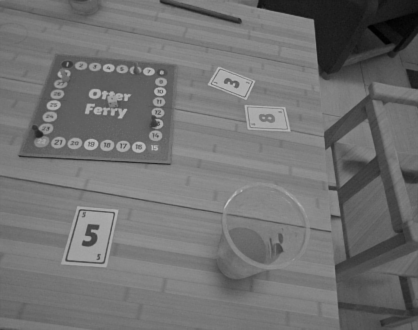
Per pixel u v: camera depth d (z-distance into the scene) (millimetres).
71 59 611
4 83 564
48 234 439
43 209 456
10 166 484
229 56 685
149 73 620
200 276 437
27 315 386
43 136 514
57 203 463
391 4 1473
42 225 444
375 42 2069
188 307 415
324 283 456
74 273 417
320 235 494
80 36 654
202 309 416
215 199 502
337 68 1727
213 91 623
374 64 1944
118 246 443
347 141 1583
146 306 409
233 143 564
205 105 602
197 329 403
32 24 653
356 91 1790
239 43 713
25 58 602
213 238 468
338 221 1341
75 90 573
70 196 472
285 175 544
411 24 1805
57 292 403
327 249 484
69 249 432
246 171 537
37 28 649
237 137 572
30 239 432
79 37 652
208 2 780
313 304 438
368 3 1396
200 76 640
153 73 621
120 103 571
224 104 609
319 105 644
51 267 417
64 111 545
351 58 1781
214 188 512
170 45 677
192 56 668
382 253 578
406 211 545
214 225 479
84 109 553
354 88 1801
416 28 1801
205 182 515
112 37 666
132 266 432
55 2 700
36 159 496
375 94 675
